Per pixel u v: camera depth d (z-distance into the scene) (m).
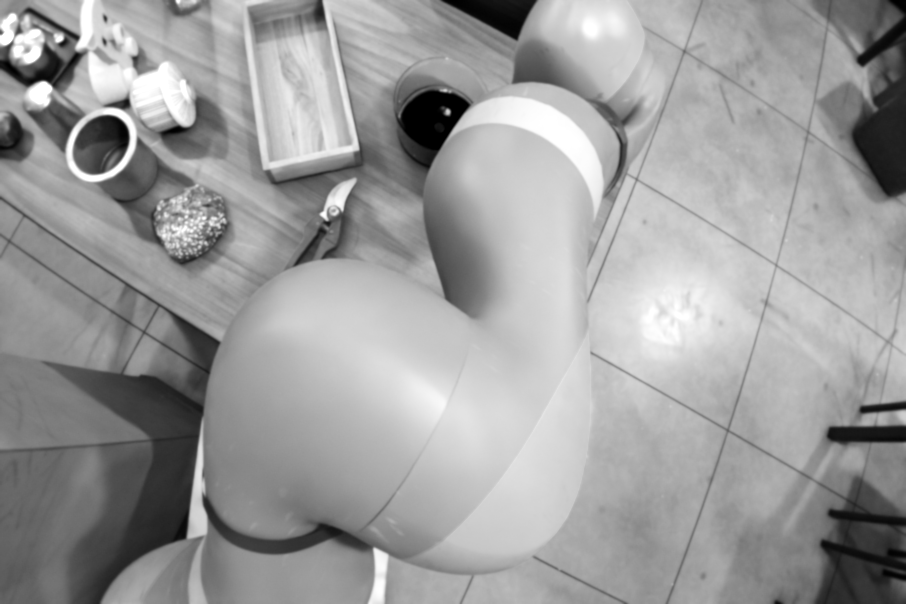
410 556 0.243
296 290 0.236
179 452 1.026
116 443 0.760
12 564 0.577
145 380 1.285
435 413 0.223
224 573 0.285
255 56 0.774
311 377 0.218
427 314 0.247
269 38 0.808
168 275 0.727
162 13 0.811
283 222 0.760
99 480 0.745
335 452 0.219
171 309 0.718
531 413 0.251
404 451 0.219
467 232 0.320
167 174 0.757
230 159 0.772
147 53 0.794
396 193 0.788
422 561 0.245
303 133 0.780
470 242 0.319
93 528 0.782
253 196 0.764
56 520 0.660
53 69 0.761
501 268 0.303
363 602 0.342
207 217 0.716
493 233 0.308
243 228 0.752
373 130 0.805
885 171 1.712
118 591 0.412
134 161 0.683
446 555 0.237
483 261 0.312
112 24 0.721
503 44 0.862
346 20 0.841
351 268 0.255
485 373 0.244
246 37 0.759
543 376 0.267
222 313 0.725
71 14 0.796
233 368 0.231
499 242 0.306
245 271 0.740
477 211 0.315
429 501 0.223
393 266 0.764
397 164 0.797
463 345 0.247
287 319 0.224
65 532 0.696
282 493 0.241
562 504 0.260
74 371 0.968
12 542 0.566
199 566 0.327
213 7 0.822
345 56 0.826
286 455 0.227
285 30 0.814
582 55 0.416
